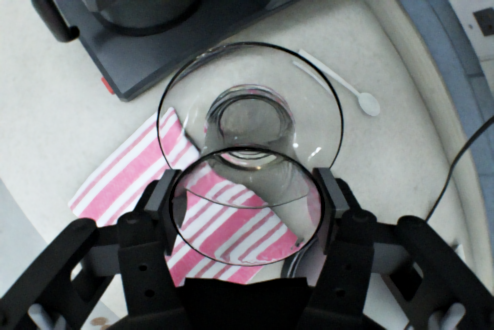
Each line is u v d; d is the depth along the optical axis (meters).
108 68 0.280
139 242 0.084
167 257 0.342
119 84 0.285
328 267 0.068
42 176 0.305
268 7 0.312
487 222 0.472
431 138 0.471
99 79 0.318
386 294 0.251
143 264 0.069
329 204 0.105
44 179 0.306
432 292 0.067
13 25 0.272
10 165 0.290
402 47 0.419
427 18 0.350
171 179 0.123
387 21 0.406
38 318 0.054
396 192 0.450
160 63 0.295
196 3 0.296
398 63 0.439
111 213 0.320
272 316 0.061
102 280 0.092
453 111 0.409
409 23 0.372
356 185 0.425
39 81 0.295
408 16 0.371
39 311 0.055
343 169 0.416
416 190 0.465
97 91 0.319
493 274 0.518
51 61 0.297
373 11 0.414
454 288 0.060
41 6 0.142
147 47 0.290
